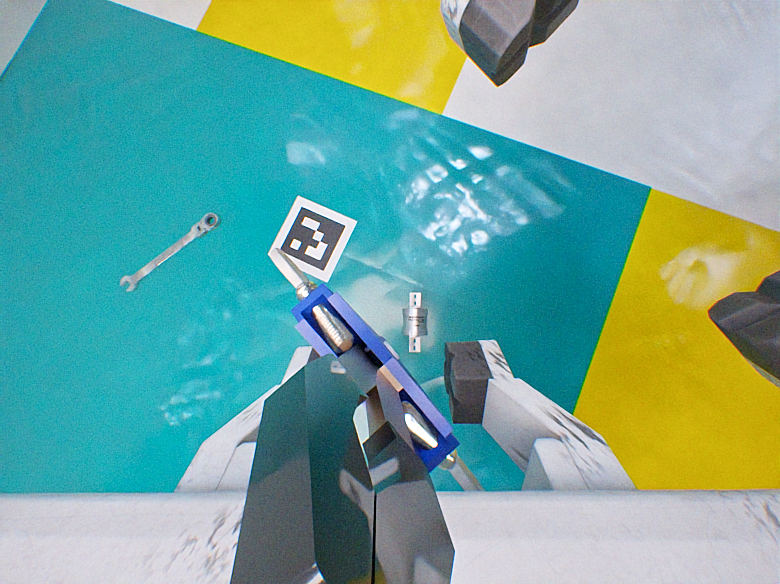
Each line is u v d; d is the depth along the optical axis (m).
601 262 0.350
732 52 0.374
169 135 0.407
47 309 0.385
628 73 0.379
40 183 0.410
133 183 0.401
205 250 0.382
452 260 0.361
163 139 0.407
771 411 0.319
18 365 0.377
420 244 0.366
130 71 0.425
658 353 0.334
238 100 0.408
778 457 0.313
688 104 0.369
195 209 0.391
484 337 0.347
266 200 0.386
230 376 0.359
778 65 0.369
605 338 0.339
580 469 0.053
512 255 0.358
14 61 0.439
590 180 0.364
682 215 0.352
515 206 0.365
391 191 0.378
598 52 0.385
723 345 0.331
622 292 0.345
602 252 0.352
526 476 0.062
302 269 0.371
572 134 0.373
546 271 0.353
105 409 0.363
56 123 0.421
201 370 0.362
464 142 0.380
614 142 0.368
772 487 0.310
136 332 0.374
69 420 0.364
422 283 0.360
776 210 0.346
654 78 0.376
